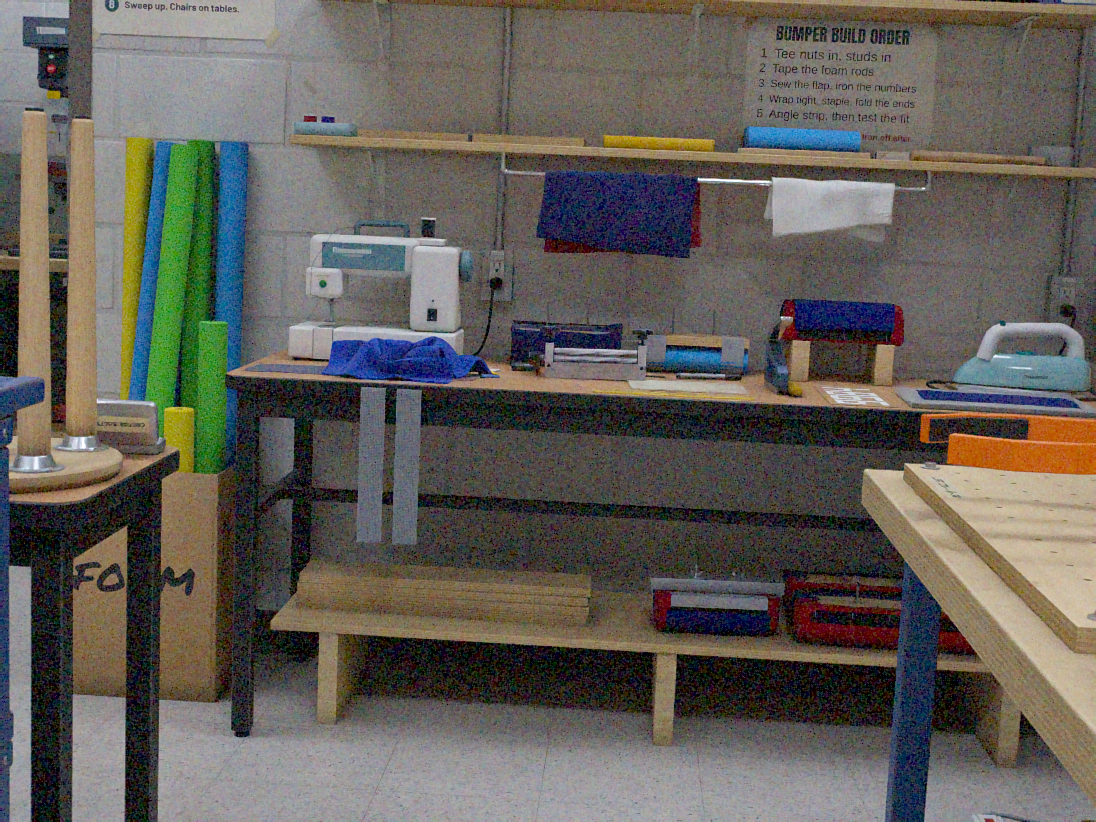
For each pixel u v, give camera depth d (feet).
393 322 11.802
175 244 11.274
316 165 11.678
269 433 11.970
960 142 11.367
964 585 4.203
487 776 9.746
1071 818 9.484
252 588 10.113
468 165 11.607
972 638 4.078
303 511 11.798
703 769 10.037
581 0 10.833
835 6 10.557
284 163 11.690
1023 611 3.921
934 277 11.506
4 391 5.036
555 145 10.932
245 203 11.602
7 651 5.188
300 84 11.605
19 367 5.855
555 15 11.431
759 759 10.267
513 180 11.601
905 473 5.789
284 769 9.711
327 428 11.936
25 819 8.774
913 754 5.950
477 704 11.131
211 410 11.247
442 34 11.493
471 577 10.874
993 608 3.938
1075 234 11.409
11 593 13.560
